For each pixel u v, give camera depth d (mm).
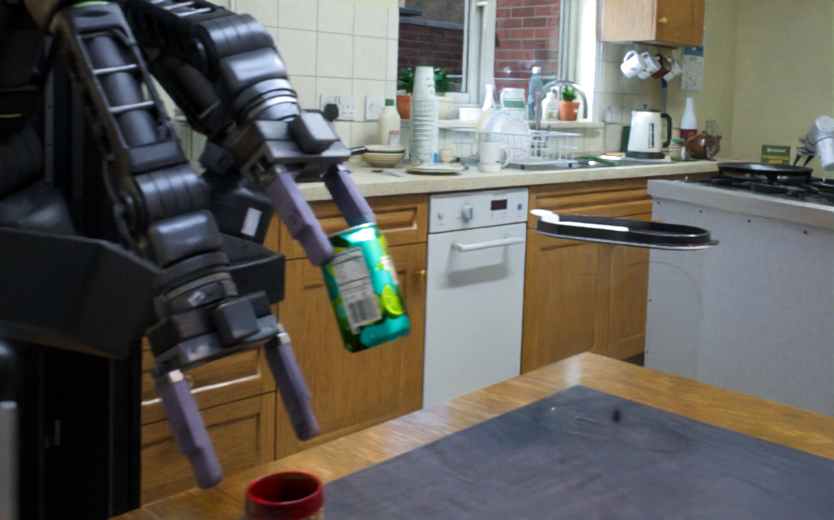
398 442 1055
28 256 244
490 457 1020
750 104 5021
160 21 998
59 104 1349
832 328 2042
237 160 838
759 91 4981
